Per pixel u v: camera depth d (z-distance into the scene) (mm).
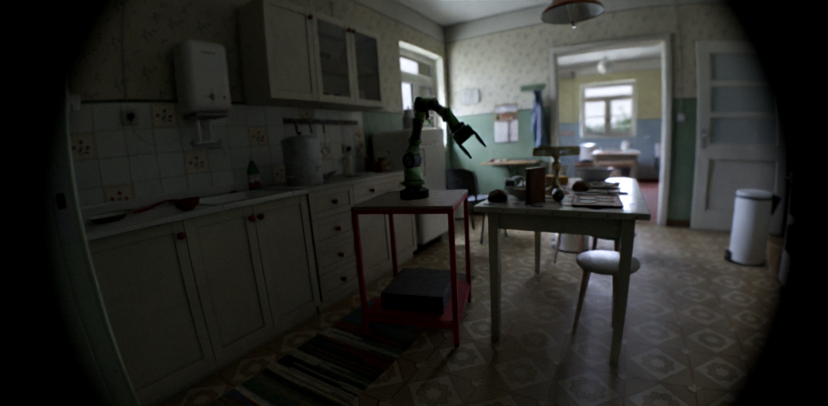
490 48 4283
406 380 1505
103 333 600
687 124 3299
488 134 4539
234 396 1415
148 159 1698
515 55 4135
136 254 1249
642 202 1437
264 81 2030
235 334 1644
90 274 586
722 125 3030
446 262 3007
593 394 1302
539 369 1504
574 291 2259
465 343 1765
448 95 4733
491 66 4327
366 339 1858
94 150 1460
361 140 3211
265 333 1791
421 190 1842
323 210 2133
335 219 2216
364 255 2501
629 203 1436
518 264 2842
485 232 3916
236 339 1649
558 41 3832
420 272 2139
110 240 1157
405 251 2969
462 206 4625
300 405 1363
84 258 576
